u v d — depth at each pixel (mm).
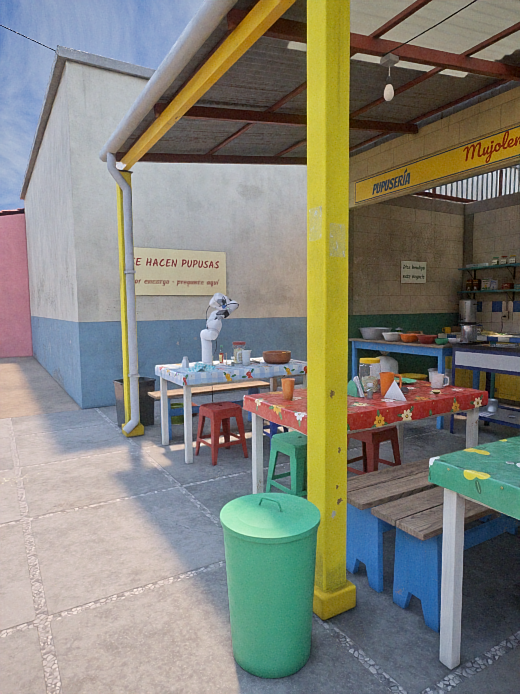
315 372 1844
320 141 1738
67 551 2406
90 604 1977
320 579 1892
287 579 1521
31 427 4944
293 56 2937
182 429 4795
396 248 6150
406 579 1896
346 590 1897
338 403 1838
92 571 2221
